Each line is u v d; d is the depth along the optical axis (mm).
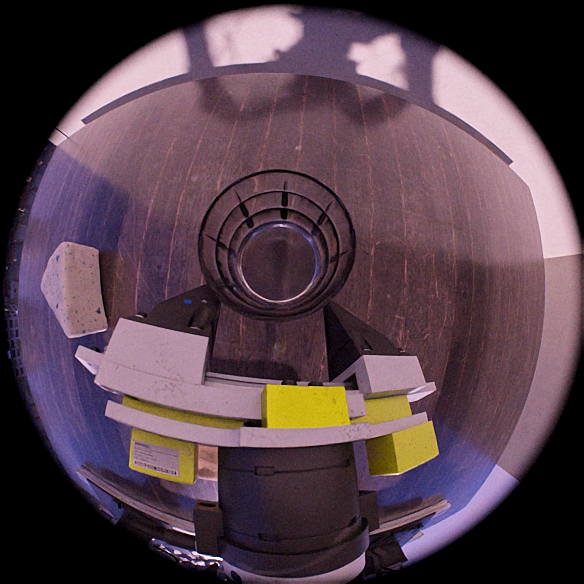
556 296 595
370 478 206
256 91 195
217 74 240
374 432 69
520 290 224
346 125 202
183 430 51
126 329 65
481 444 223
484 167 219
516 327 223
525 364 229
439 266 209
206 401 60
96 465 176
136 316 73
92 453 177
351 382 102
